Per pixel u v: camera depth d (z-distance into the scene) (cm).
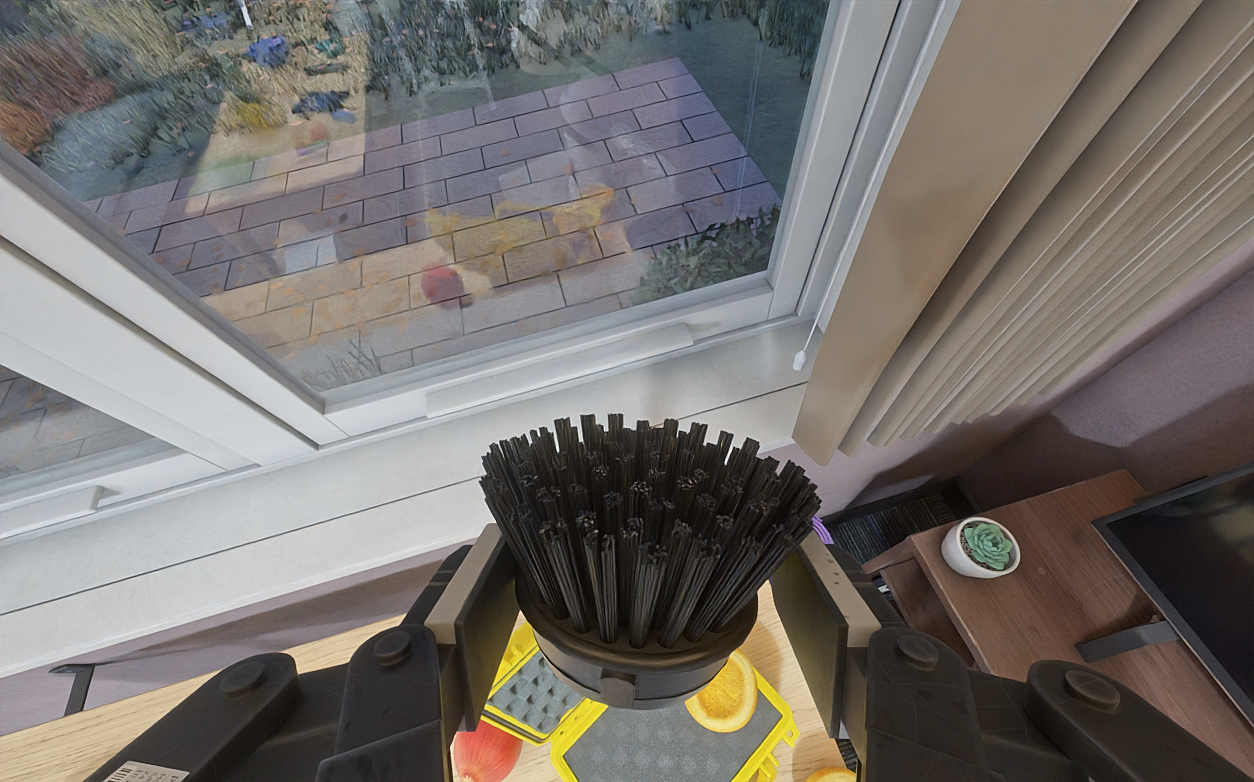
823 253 49.5
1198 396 72.1
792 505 9.7
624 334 52.9
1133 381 80.1
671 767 45.7
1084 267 27.8
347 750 5.6
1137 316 36.6
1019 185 21.2
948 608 72.5
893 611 8.4
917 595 91.3
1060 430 95.3
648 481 10.2
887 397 36.2
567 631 9.2
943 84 19.4
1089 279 29.1
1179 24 15.3
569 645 9.0
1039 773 6.0
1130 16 15.9
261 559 50.2
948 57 18.7
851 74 34.7
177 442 48.1
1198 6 16.3
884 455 90.6
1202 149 21.5
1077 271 28.2
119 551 52.2
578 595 8.6
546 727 45.9
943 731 5.7
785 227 47.2
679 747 46.4
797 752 50.4
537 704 43.3
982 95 18.3
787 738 45.8
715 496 11.3
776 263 51.3
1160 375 76.1
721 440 13.0
